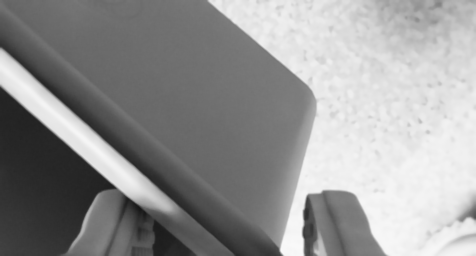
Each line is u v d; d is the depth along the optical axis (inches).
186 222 4.47
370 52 13.90
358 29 13.96
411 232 13.80
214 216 5.02
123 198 5.17
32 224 9.10
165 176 4.97
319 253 4.60
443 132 13.41
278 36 14.68
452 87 13.27
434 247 12.06
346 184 14.30
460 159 13.30
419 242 13.75
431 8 13.32
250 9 14.89
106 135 4.91
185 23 8.31
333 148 14.36
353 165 14.21
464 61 13.13
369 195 14.12
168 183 4.96
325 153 14.44
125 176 4.45
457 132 13.29
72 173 10.20
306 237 5.35
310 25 14.37
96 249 4.25
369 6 13.83
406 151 13.74
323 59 14.31
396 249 13.95
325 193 5.31
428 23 13.37
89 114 4.91
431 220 13.62
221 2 15.16
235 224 5.08
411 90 13.61
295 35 14.52
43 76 4.87
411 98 13.62
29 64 4.86
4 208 8.98
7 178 9.34
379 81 13.87
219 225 5.00
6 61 4.36
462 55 13.14
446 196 13.46
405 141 13.74
